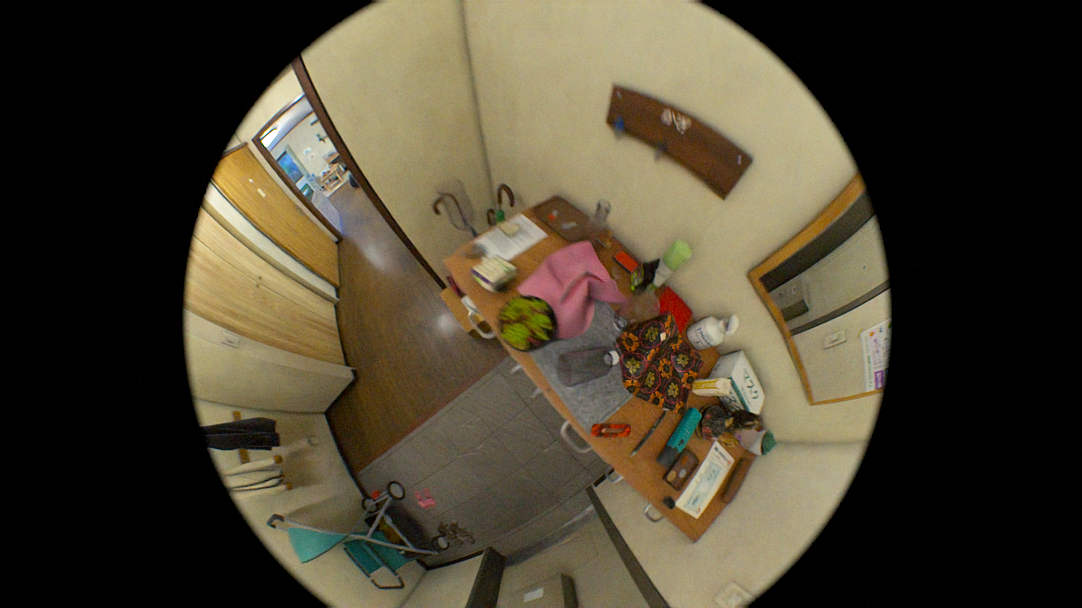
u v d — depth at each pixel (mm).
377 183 494
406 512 842
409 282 1508
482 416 1167
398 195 606
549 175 559
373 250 1669
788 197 97
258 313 403
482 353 1311
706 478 288
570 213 557
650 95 165
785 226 128
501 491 984
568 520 897
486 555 691
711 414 319
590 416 368
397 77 205
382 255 1633
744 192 168
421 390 1209
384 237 1727
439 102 386
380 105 258
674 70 95
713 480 282
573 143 393
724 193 198
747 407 276
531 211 564
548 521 897
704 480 287
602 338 424
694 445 330
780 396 239
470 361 1290
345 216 2001
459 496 951
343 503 568
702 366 400
